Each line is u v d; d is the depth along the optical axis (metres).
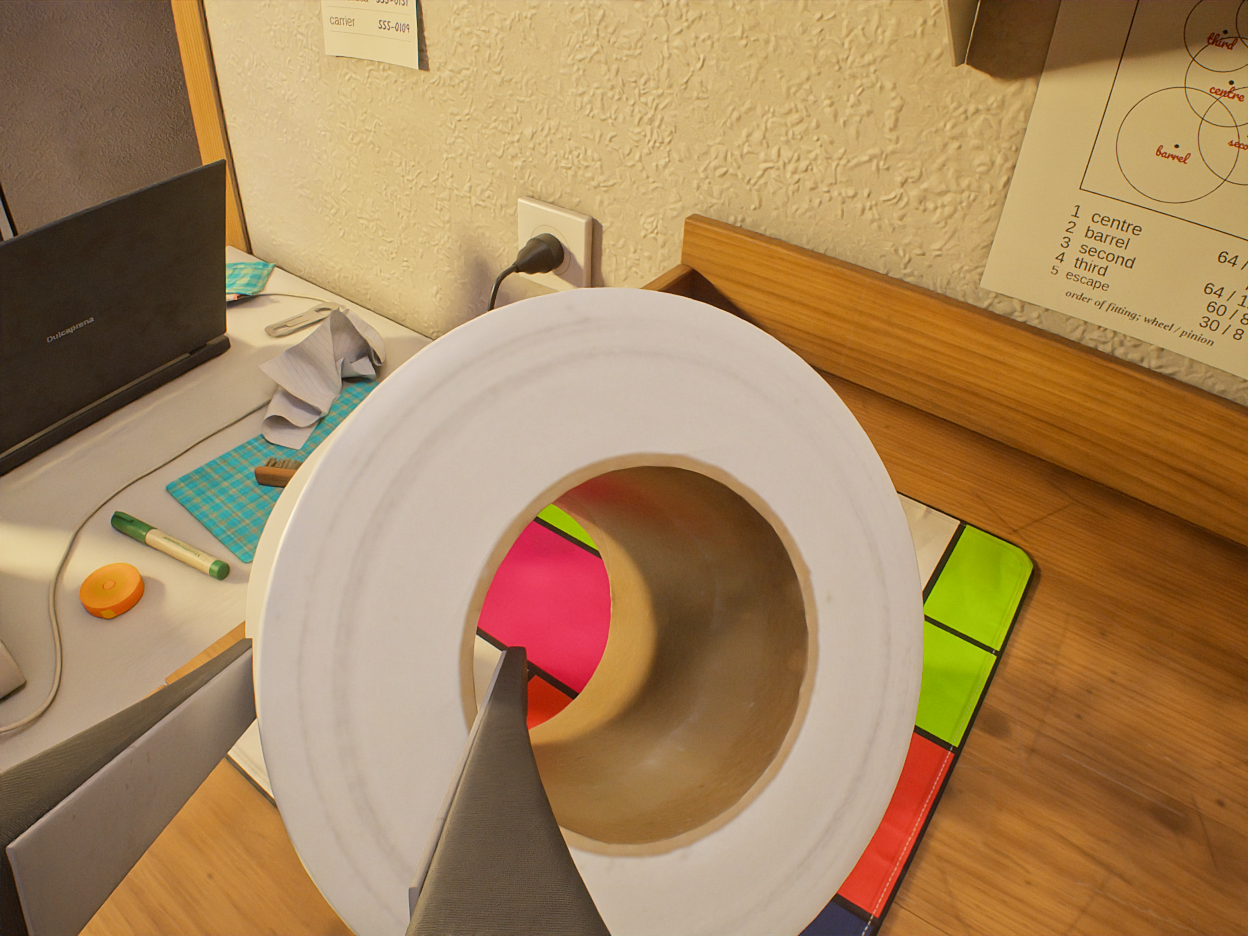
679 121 0.632
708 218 0.645
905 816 0.351
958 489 0.534
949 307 0.550
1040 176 0.491
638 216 0.704
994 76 0.480
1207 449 0.485
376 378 0.890
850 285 0.587
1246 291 0.447
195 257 0.790
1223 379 0.482
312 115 0.903
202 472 0.752
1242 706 0.399
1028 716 0.395
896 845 0.340
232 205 1.092
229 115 1.006
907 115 0.526
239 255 1.122
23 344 0.671
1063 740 0.384
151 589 0.639
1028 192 0.500
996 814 0.353
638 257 0.726
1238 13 0.382
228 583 0.649
